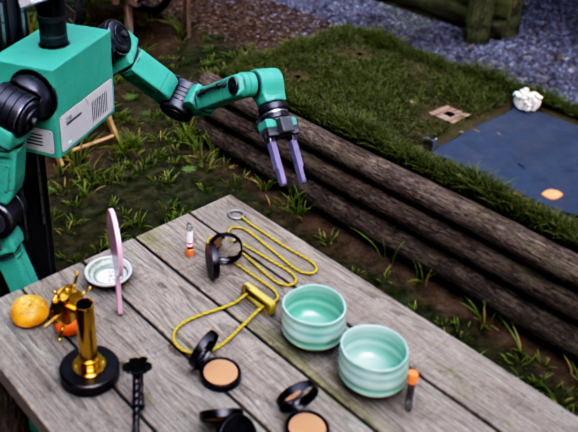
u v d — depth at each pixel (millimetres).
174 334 1507
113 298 1609
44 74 1669
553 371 2426
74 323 1500
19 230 1788
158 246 1763
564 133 3012
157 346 1487
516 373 2394
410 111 3189
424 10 5185
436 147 2909
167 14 5282
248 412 1353
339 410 1348
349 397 1373
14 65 1692
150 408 1355
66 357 1430
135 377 1301
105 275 1661
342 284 1641
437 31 4980
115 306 1588
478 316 2602
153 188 3370
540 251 2427
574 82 4304
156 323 1543
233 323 1541
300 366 1438
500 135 3002
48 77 1667
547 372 2423
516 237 2486
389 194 2881
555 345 2457
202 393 1384
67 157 3482
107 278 1652
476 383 1399
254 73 1837
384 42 3782
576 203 2588
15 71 1698
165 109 2060
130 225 3106
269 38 4885
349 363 1348
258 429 1314
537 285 2467
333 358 1455
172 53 4687
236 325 1536
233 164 3541
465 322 2621
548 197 2616
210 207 1898
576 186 2681
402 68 3543
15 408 1616
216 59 4599
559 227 2454
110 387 1390
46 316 1543
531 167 2783
